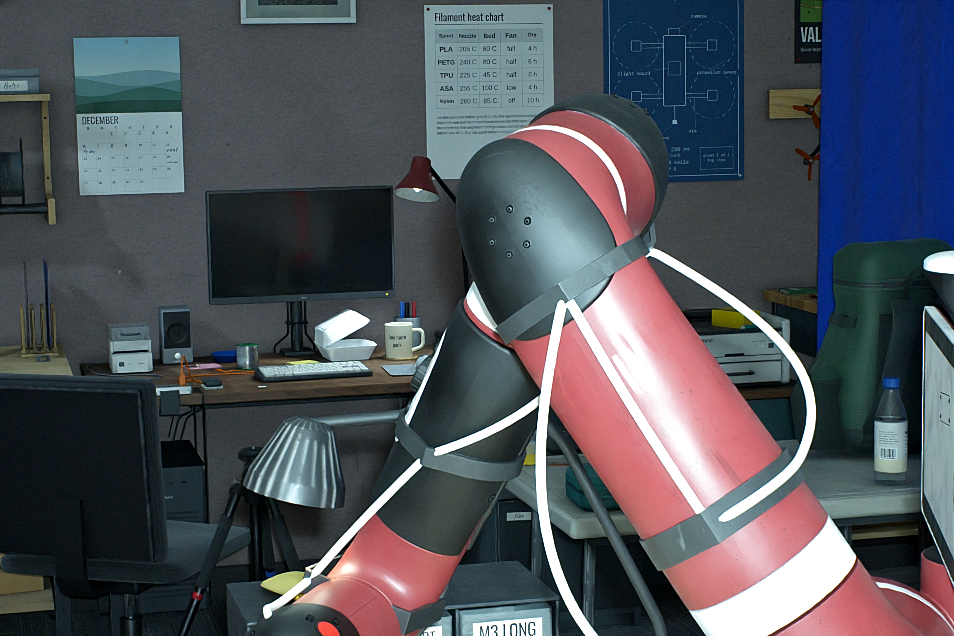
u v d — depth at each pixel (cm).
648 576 577.4
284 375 534.6
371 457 602.2
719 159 619.1
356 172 590.8
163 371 555.3
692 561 120.5
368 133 590.4
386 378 535.8
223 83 577.8
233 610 186.0
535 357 122.4
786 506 120.3
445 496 145.3
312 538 600.5
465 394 141.8
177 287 581.3
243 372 550.9
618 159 127.8
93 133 569.7
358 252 572.7
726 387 121.3
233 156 581.0
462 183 123.9
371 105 589.6
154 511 443.5
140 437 437.6
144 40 570.3
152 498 442.8
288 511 597.6
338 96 586.8
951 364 133.4
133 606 475.0
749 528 119.3
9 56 561.7
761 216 625.4
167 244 579.1
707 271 622.9
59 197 569.7
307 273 569.6
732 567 119.5
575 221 120.2
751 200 623.9
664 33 610.1
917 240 414.8
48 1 562.6
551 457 422.3
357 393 525.3
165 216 578.0
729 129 618.9
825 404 413.6
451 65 594.2
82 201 571.5
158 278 579.6
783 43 620.5
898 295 410.2
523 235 120.6
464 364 141.4
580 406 121.4
